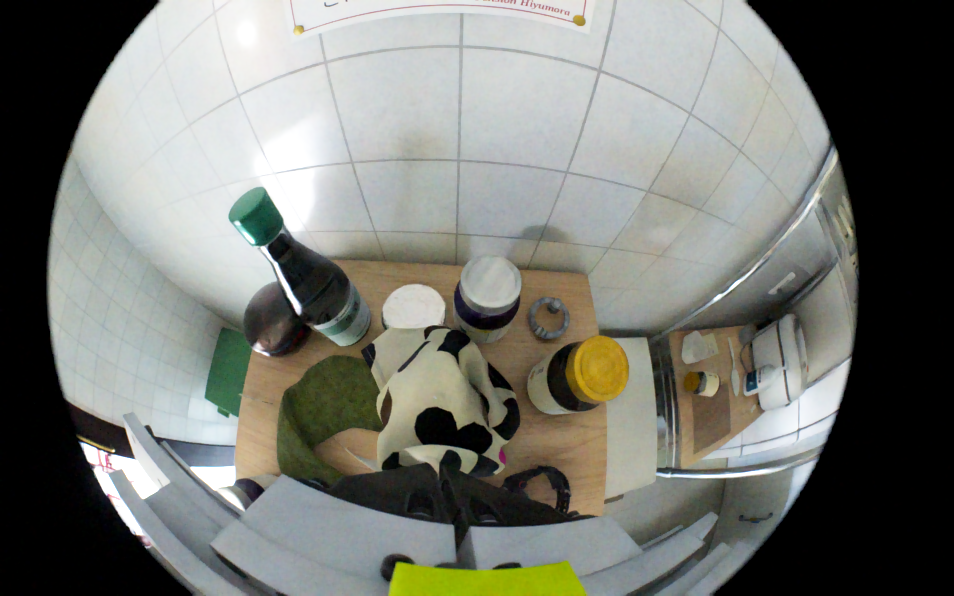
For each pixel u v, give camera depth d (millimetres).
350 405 227
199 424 559
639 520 644
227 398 613
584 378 150
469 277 215
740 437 438
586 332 278
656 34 67
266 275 410
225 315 750
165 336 476
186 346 584
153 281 427
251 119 147
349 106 155
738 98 65
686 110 109
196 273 435
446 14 94
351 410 225
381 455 152
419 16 95
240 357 703
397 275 318
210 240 310
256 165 195
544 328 282
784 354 237
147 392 328
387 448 156
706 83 77
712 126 107
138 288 352
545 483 191
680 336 482
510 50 114
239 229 113
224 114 132
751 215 162
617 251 286
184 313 588
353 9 84
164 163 149
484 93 146
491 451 163
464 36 108
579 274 320
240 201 115
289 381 242
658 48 77
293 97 139
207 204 234
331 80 133
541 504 56
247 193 119
